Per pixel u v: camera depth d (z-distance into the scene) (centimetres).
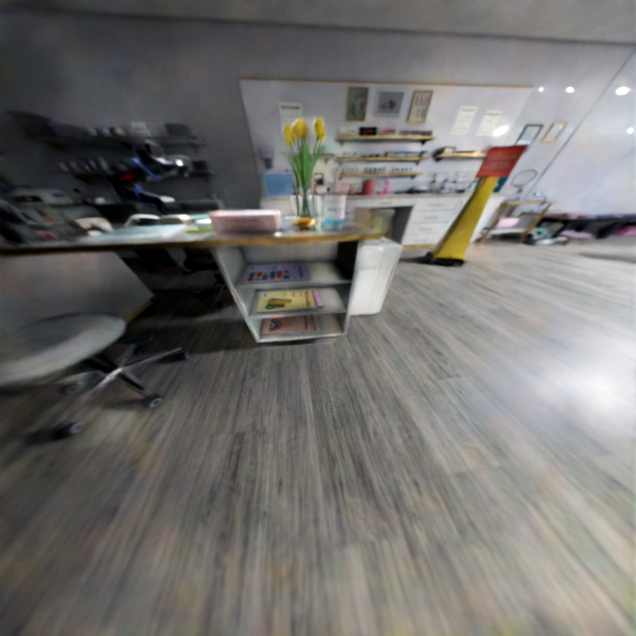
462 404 72.1
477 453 58.5
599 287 156.8
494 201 239.2
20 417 71.1
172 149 202.8
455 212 244.3
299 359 93.8
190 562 41.9
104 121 182.6
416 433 63.7
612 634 34.2
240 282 70.2
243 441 62.6
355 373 85.7
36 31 144.7
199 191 234.0
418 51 172.4
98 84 166.1
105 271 110.7
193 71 166.7
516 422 66.1
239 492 51.8
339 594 38.2
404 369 87.1
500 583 38.9
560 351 95.0
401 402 73.3
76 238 55.5
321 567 41.0
